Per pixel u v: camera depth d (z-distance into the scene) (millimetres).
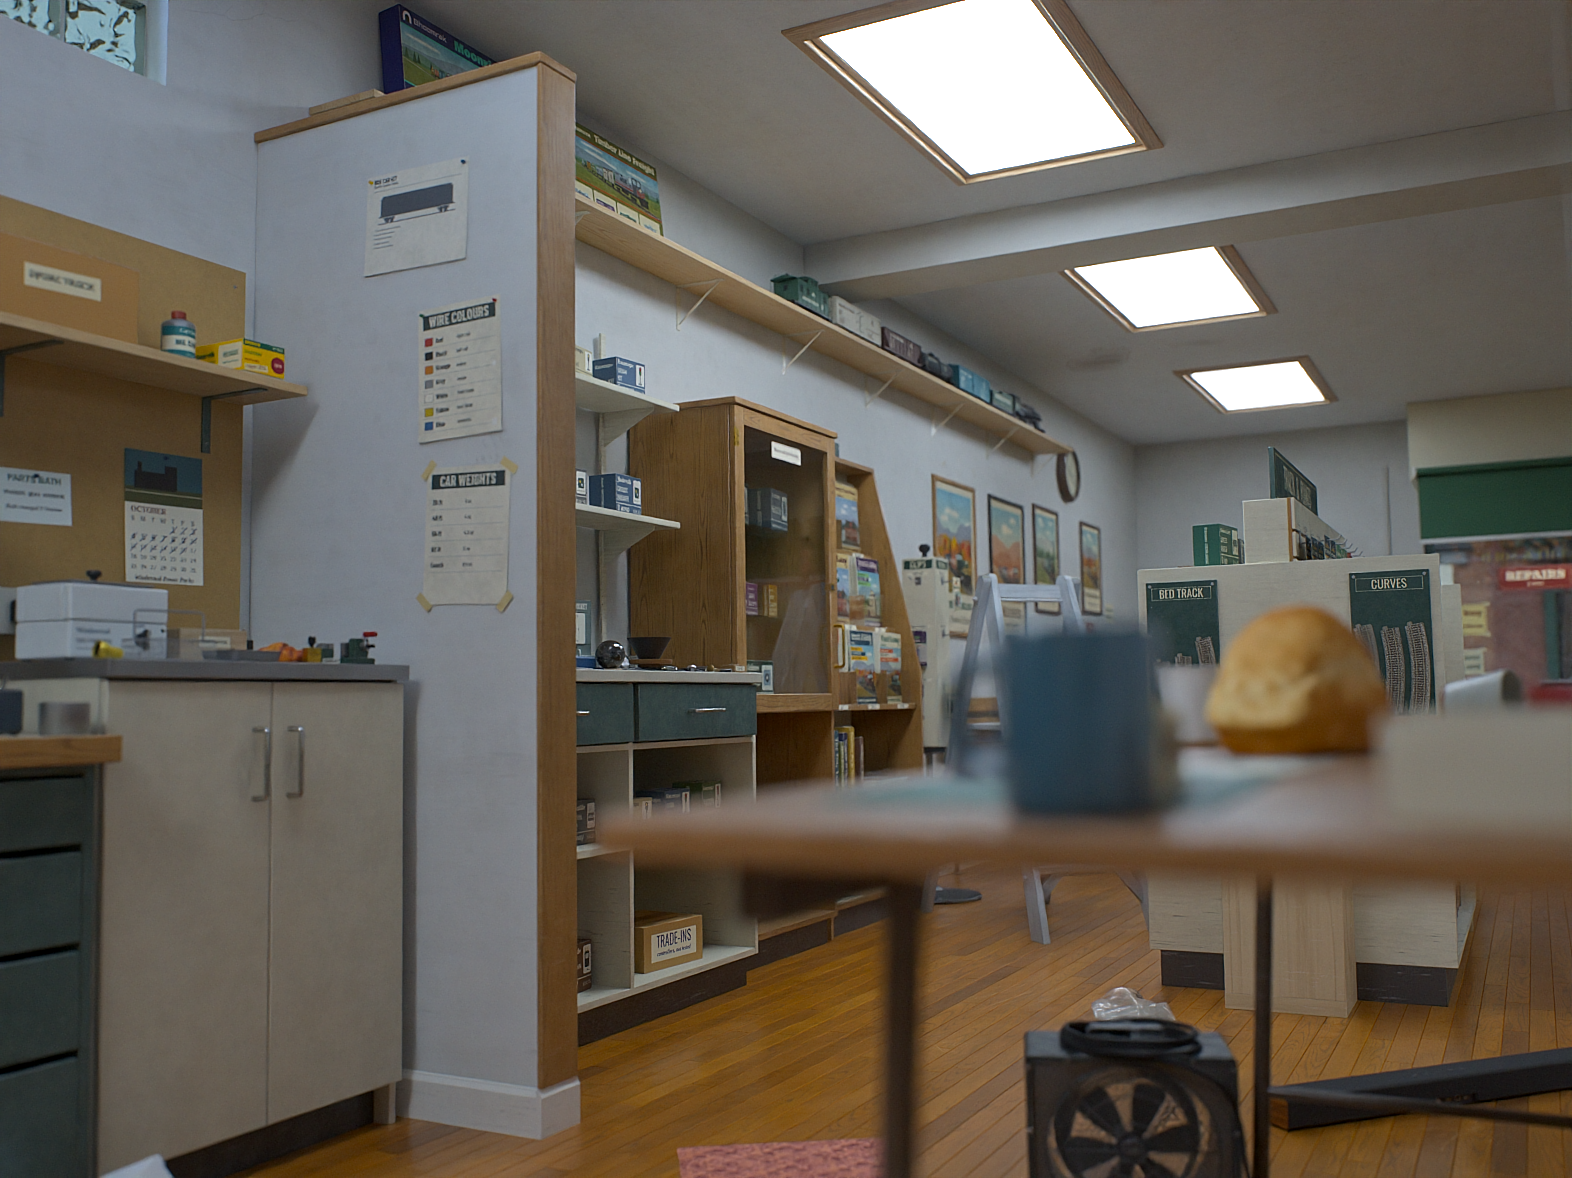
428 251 2958
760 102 4319
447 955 2819
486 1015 2764
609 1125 2757
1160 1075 2039
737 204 5209
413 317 2969
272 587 3113
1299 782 935
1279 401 8842
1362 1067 3091
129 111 2929
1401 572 3776
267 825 2524
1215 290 6389
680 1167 2494
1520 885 544
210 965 2399
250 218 3201
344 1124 2724
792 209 5271
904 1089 879
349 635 2996
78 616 2391
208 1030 2389
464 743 2832
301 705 2608
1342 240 5708
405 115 3018
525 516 2797
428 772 2871
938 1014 3689
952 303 6560
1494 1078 2809
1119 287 6324
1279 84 4233
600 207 4068
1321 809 716
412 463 2944
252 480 3164
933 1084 3019
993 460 7599
